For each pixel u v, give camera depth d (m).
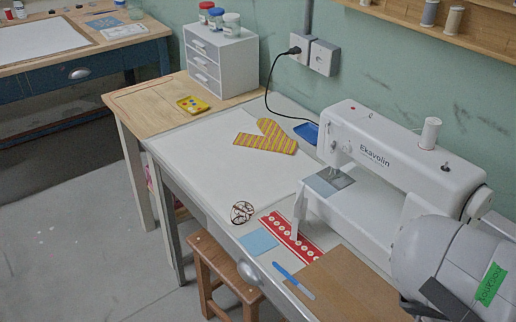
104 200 2.181
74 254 1.903
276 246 0.989
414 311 0.349
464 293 0.290
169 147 1.293
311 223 1.047
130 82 2.715
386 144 0.839
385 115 1.231
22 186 2.267
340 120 0.915
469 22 0.924
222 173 1.195
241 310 1.682
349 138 0.907
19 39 1.952
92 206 2.147
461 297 0.292
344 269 0.933
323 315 0.844
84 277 1.806
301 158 1.251
